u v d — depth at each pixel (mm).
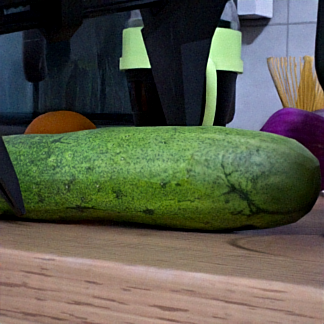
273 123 662
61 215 410
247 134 385
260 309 268
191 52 423
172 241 360
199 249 337
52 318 313
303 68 848
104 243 349
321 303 257
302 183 376
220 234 387
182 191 380
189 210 383
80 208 402
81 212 405
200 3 413
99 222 425
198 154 379
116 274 298
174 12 425
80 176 395
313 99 844
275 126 657
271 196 375
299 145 386
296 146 384
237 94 974
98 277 302
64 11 403
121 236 372
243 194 375
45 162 402
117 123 688
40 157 404
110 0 425
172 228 406
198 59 425
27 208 412
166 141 387
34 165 404
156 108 543
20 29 414
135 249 333
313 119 643
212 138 383
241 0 928
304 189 376
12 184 392
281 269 293
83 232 383
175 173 380
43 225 407
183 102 423
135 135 395
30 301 318
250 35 964
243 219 382
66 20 406
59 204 404
